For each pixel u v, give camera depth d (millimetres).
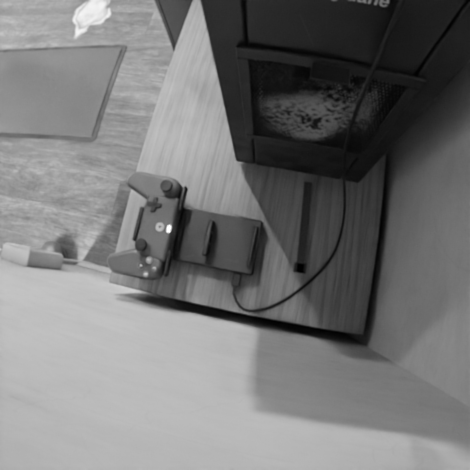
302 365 272
